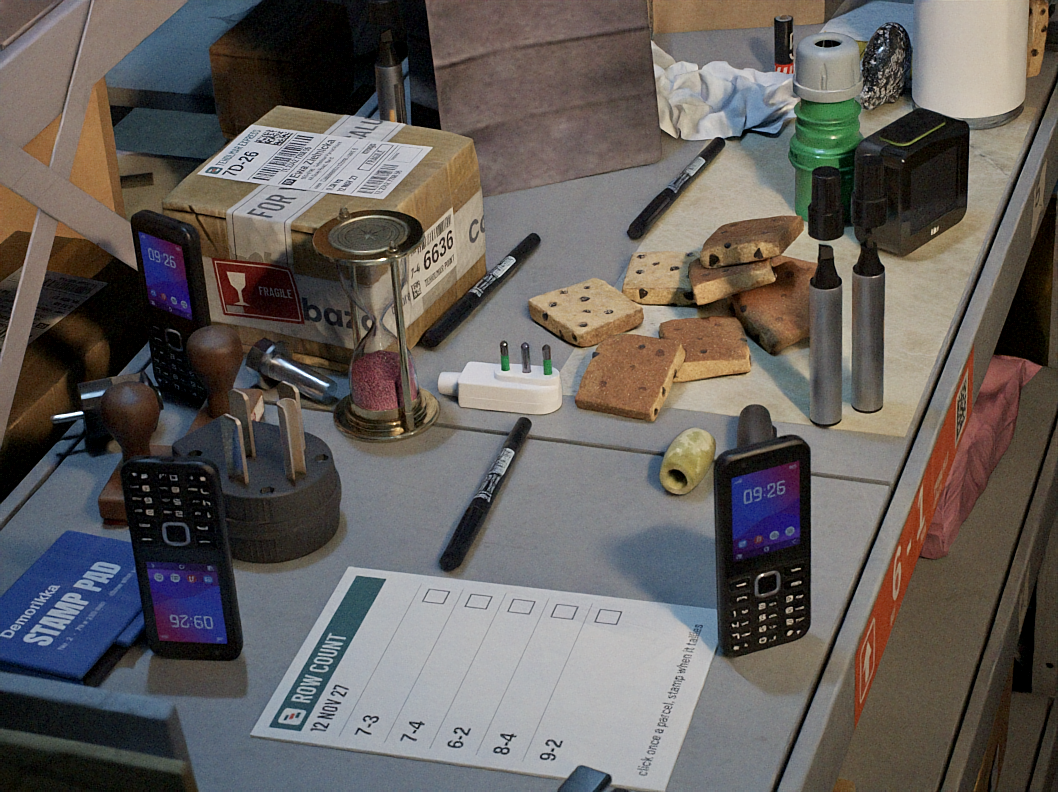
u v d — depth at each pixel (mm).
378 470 1485
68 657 1318
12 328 1503
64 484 1492
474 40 1733
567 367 1572
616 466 1474
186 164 2387
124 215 2030
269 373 1558
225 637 1326
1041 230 2690
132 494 1288
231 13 2696
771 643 1315
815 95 1664
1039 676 2389
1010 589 1946
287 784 1247
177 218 1579
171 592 1316
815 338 1468
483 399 1531
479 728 1272
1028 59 1885
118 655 1337
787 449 1260
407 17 1785
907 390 1525
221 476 1406
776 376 1548
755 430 1460
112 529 1448
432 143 1625
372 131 1645
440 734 1270
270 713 1292
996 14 1779
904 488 1437
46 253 1530
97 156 1949
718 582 1289
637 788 1227
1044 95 1866
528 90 1761
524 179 1781
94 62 1558
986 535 2009
